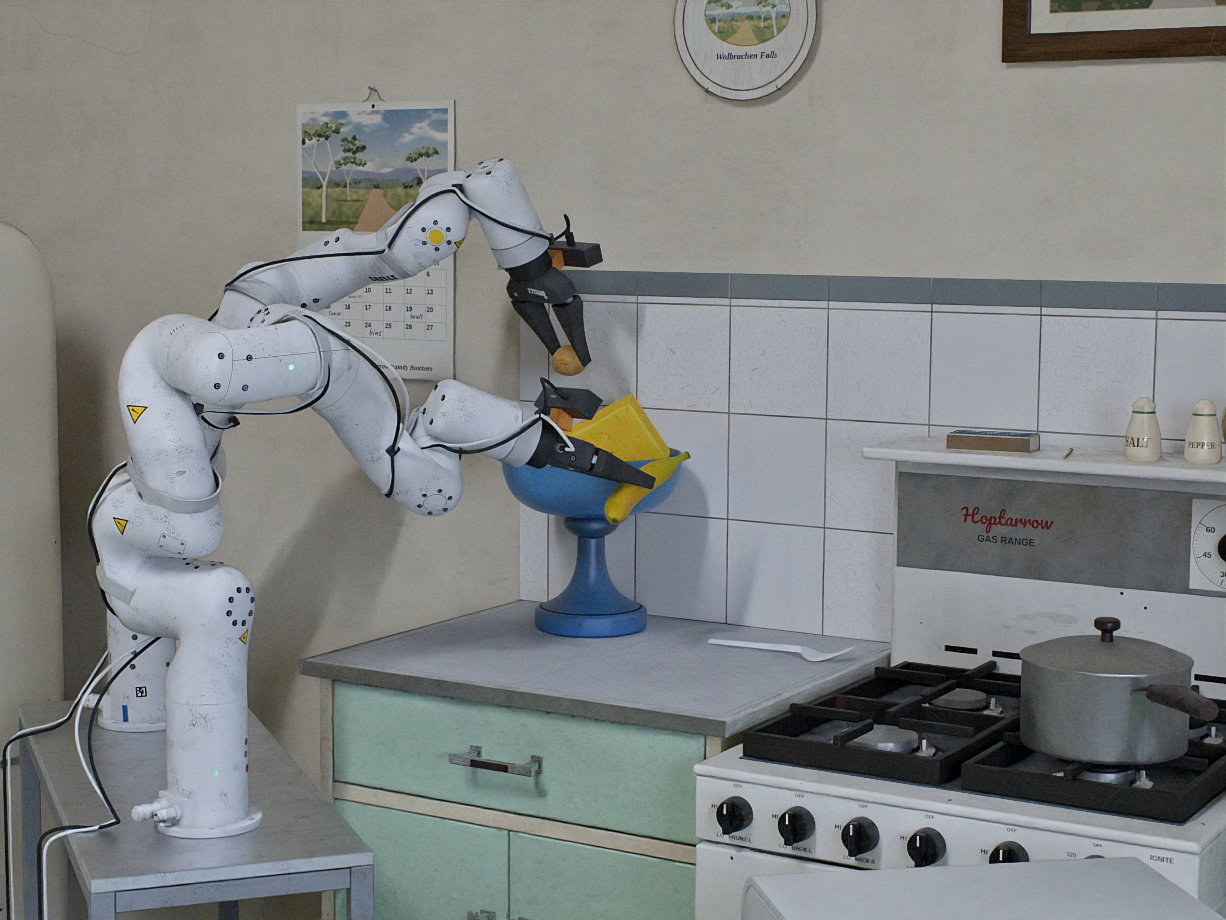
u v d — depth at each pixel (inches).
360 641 131.79
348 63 128.00
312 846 95.49
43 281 129.20
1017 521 105.35
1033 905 72.55
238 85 132.56
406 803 105.75
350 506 131.18
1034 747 87.86
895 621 109.40
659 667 106.26
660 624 117.52
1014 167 107.11
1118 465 98.51
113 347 140.16
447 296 125.43
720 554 117.65
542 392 106.20
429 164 125.27
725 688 101.52
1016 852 84.12
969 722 97.06
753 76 113.67
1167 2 102.05
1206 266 102.61
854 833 87.23
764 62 113.41
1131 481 102.24
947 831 86.39
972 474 106.42
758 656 109.10
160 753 111.80
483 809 103.35
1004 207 107.58
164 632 97.39
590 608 113.96
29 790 122.65
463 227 108.82
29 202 142.86
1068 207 105.87
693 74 115.27
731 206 115.58
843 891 73.91
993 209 107.89
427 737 104.53
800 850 89.96
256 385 92.20
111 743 113.84
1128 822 83.71
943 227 109.38
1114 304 104.69
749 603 117.00
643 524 120.03
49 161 141.54
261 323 95.61
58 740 114.41
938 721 97.85
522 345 123.09
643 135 117.98
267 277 110.21
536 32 120.93
